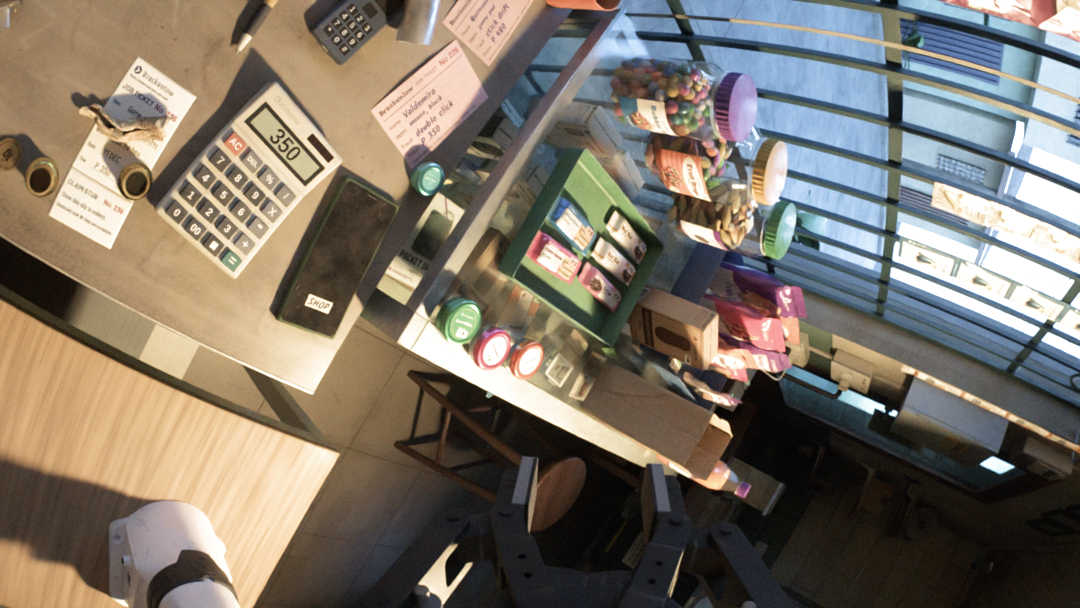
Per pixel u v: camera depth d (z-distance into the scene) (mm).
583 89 2003
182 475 570
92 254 345
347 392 1721
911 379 1093
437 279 565
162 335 1075
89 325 852
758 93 732
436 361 604
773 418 2620
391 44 482
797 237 2991
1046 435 650
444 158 581
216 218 412
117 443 492
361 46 449
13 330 368
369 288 571
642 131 2364
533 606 134
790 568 3019
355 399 1754
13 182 270
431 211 766
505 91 604
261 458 654
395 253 580
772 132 809
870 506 2156
